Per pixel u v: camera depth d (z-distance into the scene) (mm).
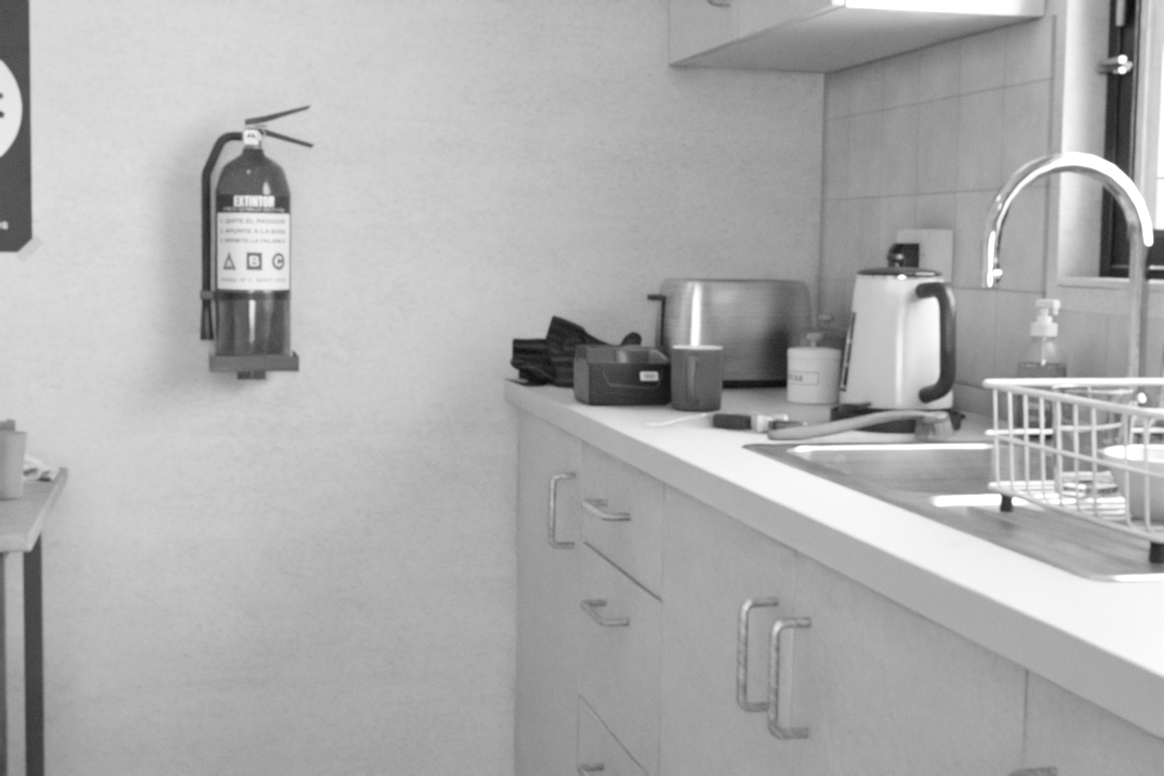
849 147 3054
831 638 1566
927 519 1545
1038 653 1131
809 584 1621
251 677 3029
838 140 3106
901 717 1411
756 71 3147
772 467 1894
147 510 2962
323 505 3032
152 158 2914
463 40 3018
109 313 2919
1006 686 1228
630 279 3126
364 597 3064
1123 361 2157
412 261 3031
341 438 3029
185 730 3010
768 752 1739
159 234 2927
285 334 2876
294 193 2974
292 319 2992
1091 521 1431
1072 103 2319
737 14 2690
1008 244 2460
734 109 3144
